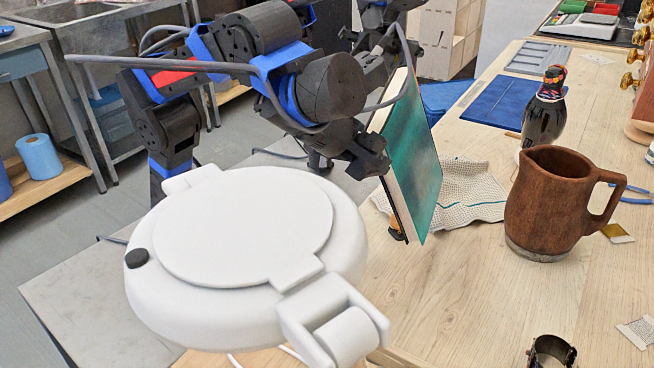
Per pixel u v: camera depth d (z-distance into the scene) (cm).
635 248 77.9
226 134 298.2
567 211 68.7
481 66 290.7
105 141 262.7
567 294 70.0
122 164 270.9
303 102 42.1
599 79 139.4
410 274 74.7
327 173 114.2
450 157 104.1
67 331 76.5
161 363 70.7
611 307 67.7
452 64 357.2
